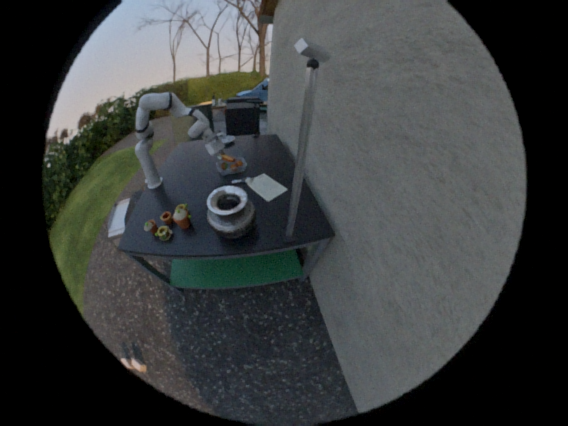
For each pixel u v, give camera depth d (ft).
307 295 3.172
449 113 0.506
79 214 2.504
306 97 0.932
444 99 0.507
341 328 1.824
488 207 0.249
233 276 2.807
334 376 1.136
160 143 10.495
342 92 1.749
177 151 3.825
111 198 4.538
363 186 1.628
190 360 1.121
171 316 2.000
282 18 3.714
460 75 0.271
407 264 0.937
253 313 2.680
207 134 2.647
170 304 2.273
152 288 2.410
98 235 2.639
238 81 23.921
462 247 0.424
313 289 3.351
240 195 1.788
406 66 0.722
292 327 2.445
